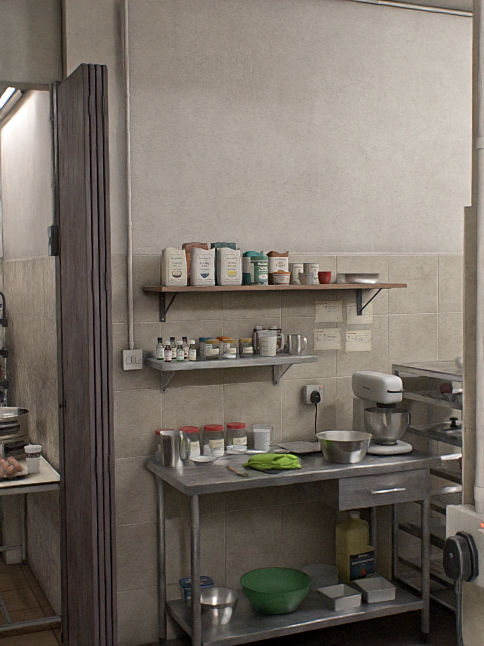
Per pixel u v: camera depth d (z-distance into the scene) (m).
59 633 3.999
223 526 3.998
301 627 3.594
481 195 1.077
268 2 3.962
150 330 3.810
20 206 4.846
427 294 4.383
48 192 4.076
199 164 3.868
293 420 4.115
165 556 3.819
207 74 3.862
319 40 4.075
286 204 4.049
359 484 3.641
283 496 4.113
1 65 3.589
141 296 3.786
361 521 4.094
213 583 3.829
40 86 3.704
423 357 4.393
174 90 3.805
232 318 3.963
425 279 4.374
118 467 3.783
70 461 3.566
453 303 4.450
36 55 3.644
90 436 3.229
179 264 3.602
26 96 4.551
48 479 3.871
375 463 3.685
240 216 3.960
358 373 4.037
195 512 3.379
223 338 3.843
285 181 4.041
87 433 3.261
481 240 1.080
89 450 3.239
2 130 5.398
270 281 3.903
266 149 3.995
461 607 1.099
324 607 3.768
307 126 4.072
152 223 3.795
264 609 3.684
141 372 3.803
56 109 3.600
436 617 4.143
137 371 3.796
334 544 4.239
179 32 3.800
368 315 4.249
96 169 3.189
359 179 4.199
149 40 3.748
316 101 4.085
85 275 3.209
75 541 3.524
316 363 4.149
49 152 4.023
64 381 3.628
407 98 4.284
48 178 4.065
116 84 3.701
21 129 4.732
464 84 4.416
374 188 4.235
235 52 3.910
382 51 4.214
